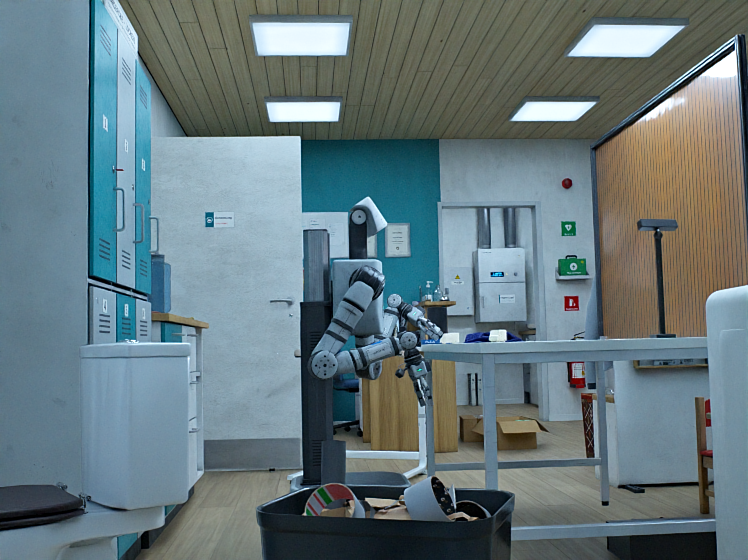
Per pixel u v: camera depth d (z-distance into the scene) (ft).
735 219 8.916
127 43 9.885
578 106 23.563
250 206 17.937
